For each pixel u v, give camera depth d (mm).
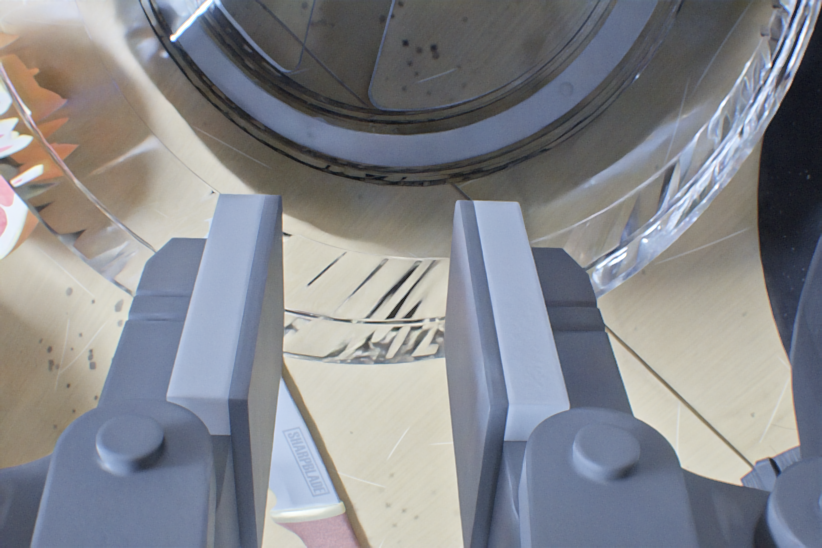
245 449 81
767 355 351
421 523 432
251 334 85
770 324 346
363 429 423
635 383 373
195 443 72
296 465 436
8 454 511
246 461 82
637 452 72
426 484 423
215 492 73
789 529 68
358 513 441
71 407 480
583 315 98
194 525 65
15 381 488
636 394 374
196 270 100
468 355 95
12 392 492
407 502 430
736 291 346
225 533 77
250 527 87
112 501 67
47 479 68
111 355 457
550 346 86
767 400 357
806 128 299
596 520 68
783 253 315
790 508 69
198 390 79
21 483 74
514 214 106
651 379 370
